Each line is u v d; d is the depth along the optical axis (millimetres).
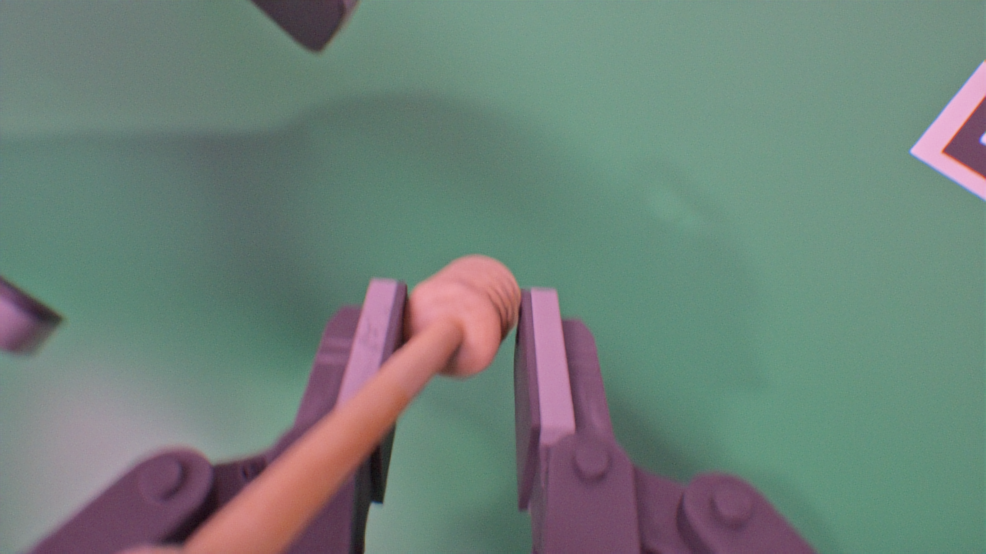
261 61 267
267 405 199
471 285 120
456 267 137
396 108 258
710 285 225
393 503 187
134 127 248
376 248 227
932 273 231
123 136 246
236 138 248
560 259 228
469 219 234
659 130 258
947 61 283
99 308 212
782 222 239
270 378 203
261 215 231
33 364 202
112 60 264
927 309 224
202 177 238
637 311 219
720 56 279
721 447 198
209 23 277
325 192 237
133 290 215
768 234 236
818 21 292
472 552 181
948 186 250
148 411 196
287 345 208
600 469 86
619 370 209
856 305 223
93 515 77
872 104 269
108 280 217
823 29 290
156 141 245
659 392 206
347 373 101
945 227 241
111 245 223
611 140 254
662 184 245
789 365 212
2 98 253
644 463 195
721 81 272
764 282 226
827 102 269
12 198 231
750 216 240
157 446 192
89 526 76
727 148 255
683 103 265
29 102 252
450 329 115
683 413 203
